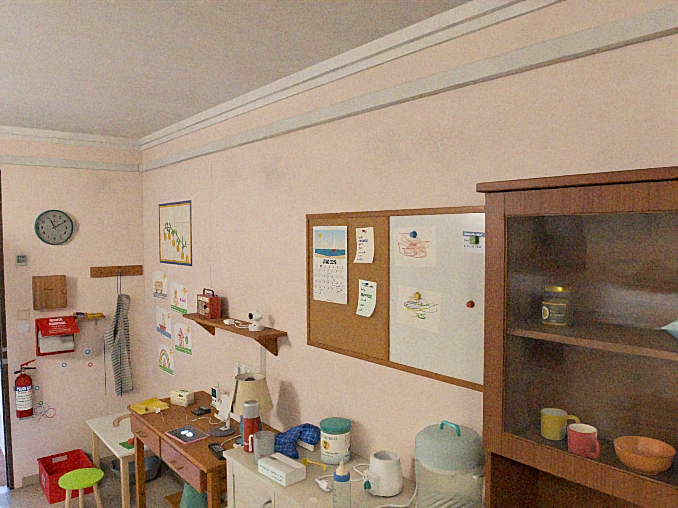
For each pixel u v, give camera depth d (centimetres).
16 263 364.0
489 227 137.6
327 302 236.9
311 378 250.4
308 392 252.7
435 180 188.0
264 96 268.0
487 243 138.2
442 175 185.5
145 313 425.6
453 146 181.3
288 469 200.0
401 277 200.9
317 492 191.9
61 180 382.4
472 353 176.5
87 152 393.3
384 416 212.3
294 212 256.8
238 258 301.7
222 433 267.2
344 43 206.6
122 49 210.3
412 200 196.9
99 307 402.7
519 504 152.2
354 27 190.3
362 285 218.1
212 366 332.8
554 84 152.0
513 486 149.7
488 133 170.2
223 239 315.3
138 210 419.7
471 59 174.2
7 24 181.9
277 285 270.7
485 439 140.5
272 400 278.3
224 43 205.5
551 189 123.9
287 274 263.3
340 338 230.6
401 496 188.5
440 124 185.3
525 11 156.3
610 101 139.9
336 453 214.9
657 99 130.8
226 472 238.8
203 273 338.3
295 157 254.7
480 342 173.9
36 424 376.2
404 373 202.9
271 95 266.2
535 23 155.8
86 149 392.8
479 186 137.2
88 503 349.4
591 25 142.9
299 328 256.7
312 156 244.1
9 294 363.0
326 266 235.5
